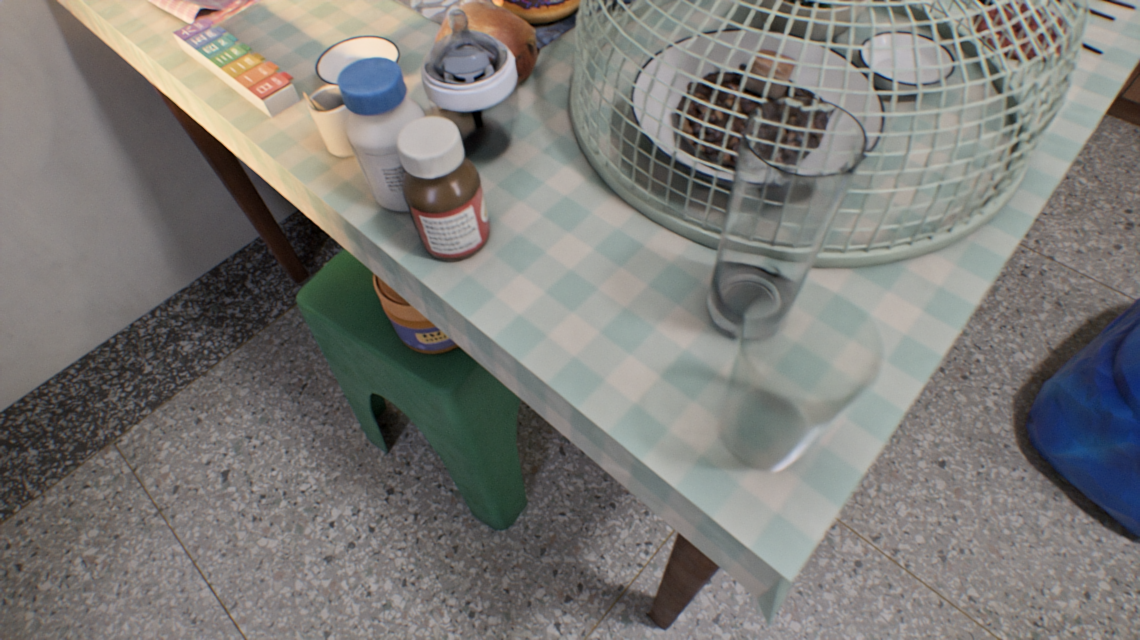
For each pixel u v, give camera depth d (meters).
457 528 1.109
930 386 1.208
